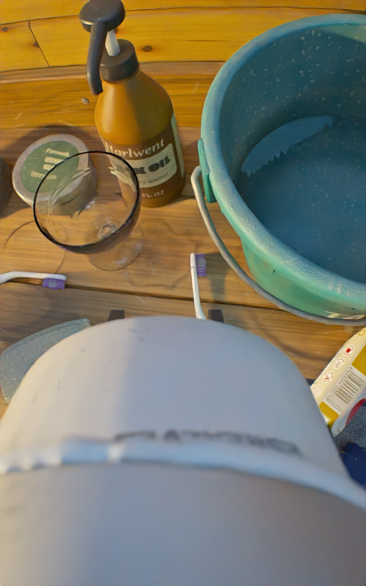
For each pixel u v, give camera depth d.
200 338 0.081
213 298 0.414
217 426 0.059
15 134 0.538
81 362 0.077
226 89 0.274
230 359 0.076
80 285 0.443
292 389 0.076
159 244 0.444
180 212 0.453
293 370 0.085
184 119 0.478
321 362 0.375
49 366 0.082
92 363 0.076
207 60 0.413
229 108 0.289
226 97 0.277
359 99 0.339
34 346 0.384
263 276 0.344
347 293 0.211
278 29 0.284
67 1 0.362
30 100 0.480
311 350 0.380
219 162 0.251
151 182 0.408
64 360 0.081
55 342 0.382
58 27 0.395
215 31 0.376
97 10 0.256
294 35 0.287
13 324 0.441
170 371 0.071
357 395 0.315
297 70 0.316
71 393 0.069
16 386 0.375
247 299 0.408
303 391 0.079
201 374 0.070
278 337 0.390
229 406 0.064
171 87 0.430
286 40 0.289
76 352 0.081
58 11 0.374
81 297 0.438
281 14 0.343
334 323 0.303
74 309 0.435
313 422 0.070
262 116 0.341
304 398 0.076
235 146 0.324
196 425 0.059
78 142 0.460
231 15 0.355
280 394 0.072
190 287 0.422
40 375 0.080
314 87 0.335
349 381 0.320
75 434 0.059
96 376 0.072
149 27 0.383
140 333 0.083
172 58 0.418
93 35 0.250
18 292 0.453
